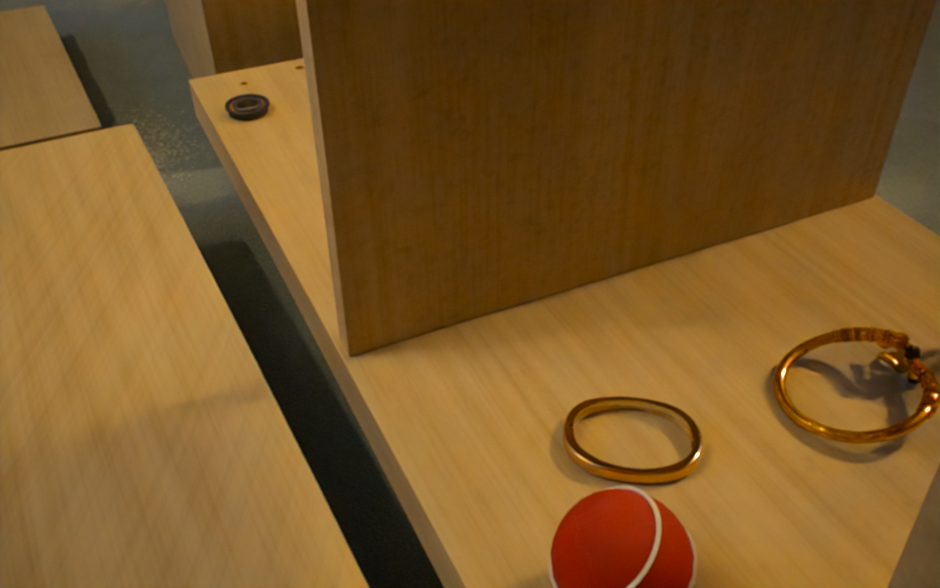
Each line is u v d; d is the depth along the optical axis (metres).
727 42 0.528
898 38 0.583
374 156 0.474
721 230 0.616
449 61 0.461
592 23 0.483
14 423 0.524
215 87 0.805
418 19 0.442
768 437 0.493
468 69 0.468
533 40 0.474
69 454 0.506
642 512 0.386
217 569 0.449
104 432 0.517
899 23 0.576
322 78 0.438
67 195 0.699
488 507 0.459
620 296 0.583
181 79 1.114
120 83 1.107
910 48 0.592
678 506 0.459
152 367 0.556
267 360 0.740
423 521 0.467
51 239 0.657
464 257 0.537
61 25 1.232
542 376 0.529
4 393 0.542
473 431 0.498
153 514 0.474
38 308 0.599
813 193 0.633
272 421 0.521
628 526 0.380
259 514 0.473
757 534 0.446
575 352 0.544
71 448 0.509
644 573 0.372
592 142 0.528
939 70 1.101
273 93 0.796
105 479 0.492
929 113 1.025
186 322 0.587
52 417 0.527
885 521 0.452
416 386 0.524
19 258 0.640
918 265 0.603
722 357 0.539
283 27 0.902
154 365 0.557
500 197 0.523
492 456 0.484
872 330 0.521
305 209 0.661
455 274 0.541
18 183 0.712
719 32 0.522
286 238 0.635
